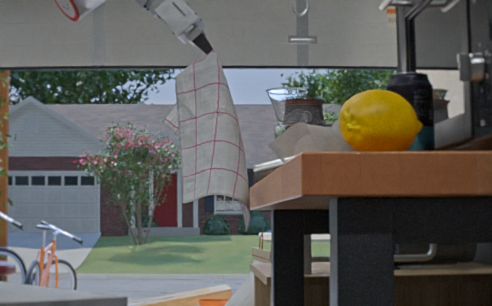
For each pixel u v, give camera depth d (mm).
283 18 5788
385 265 981
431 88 1120
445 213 995
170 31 5770
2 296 1352
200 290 8081
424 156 961
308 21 5790
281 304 1829
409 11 1358
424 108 1110
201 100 1681
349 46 5796
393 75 1130
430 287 1943
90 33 5757
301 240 1839
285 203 1298
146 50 5764
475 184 960
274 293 1830
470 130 1051
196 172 1663
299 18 5788
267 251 2624
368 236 983
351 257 981
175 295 8024
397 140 1010
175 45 5769
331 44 5793
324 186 956
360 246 982
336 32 5795
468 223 995
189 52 5771
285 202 1234
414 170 959
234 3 5782
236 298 2738
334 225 1002
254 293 2540
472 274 1942
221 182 1605
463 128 1080
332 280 1015
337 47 5794
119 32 5762
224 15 5780
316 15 5794
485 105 999
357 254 981
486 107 995
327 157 958
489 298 1944
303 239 1840
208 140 1650
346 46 5795
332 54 5792
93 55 5753
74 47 5754
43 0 5753
